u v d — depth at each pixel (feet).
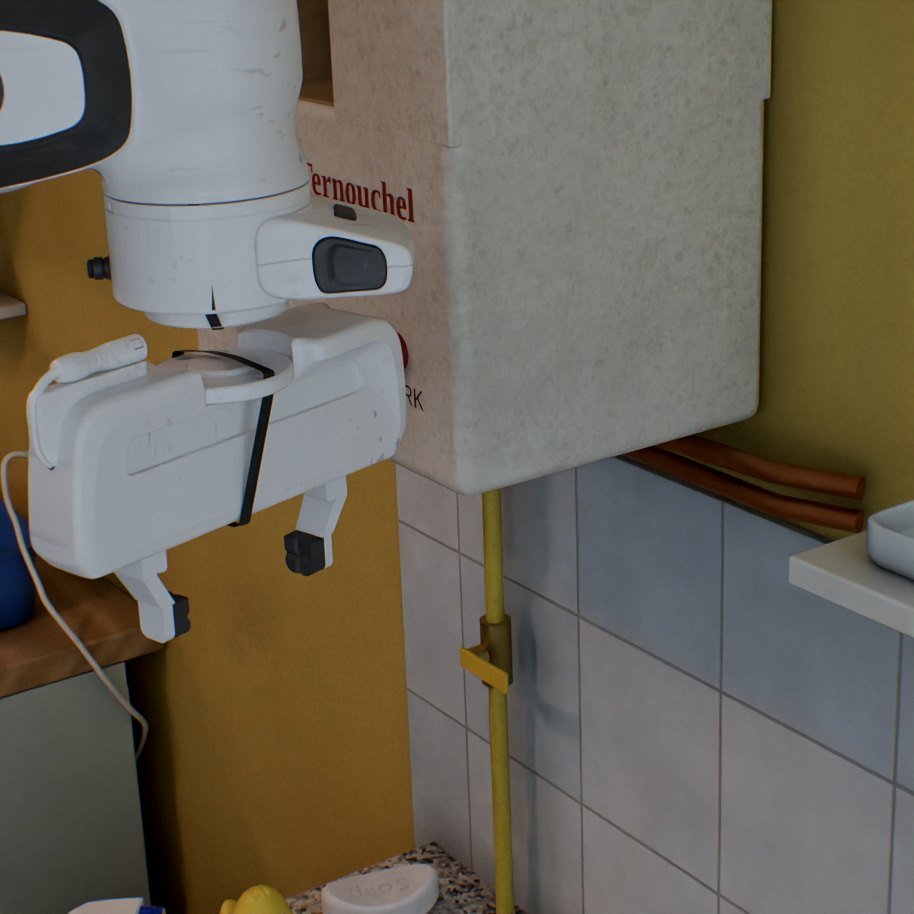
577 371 3.314
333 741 5.571
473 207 3.093
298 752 5.798
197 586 6.188
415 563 4.866
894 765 3.498
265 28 2.428
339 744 5.541
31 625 6.497
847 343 3.400
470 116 3.044
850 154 3.292
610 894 4.421
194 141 2.440
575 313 3.277
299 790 5.854
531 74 3.093
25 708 6.271
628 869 4.333
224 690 6.186
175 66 2.394
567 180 3.193
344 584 5.290
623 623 4.137
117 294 2.571
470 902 4.822
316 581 5.435
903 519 2.976
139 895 6.730
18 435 7.378
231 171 2.458
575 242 3.237
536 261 3.198
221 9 2.386
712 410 3.532
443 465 3.270
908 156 3.180
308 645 5.573
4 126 2.365
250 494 2.676
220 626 6.098
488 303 3.162
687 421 3.501
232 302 2.504
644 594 4.047
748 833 3.920
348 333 2.744
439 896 4.854
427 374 3.249
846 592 2.878
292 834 5.973
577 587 4.259
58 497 2.466
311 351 2.702
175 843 6.886
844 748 3.607
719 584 3.822
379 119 3.200
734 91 3.361
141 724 6.916
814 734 3.673
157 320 2.580
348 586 5.271
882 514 2.943
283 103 2.491
